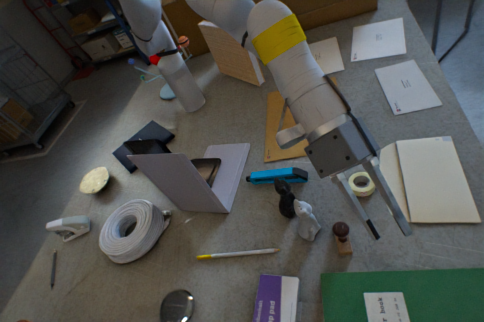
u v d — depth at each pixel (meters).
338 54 0.992
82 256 0.802
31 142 3.033
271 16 0.395
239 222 0.692
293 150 0.776
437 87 0.746
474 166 0.580
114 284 0.704
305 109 0.403
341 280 0.508
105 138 2.810
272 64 0.414
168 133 1.018
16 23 3.706
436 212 0.542
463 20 2.076
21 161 3.133
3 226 2.444
